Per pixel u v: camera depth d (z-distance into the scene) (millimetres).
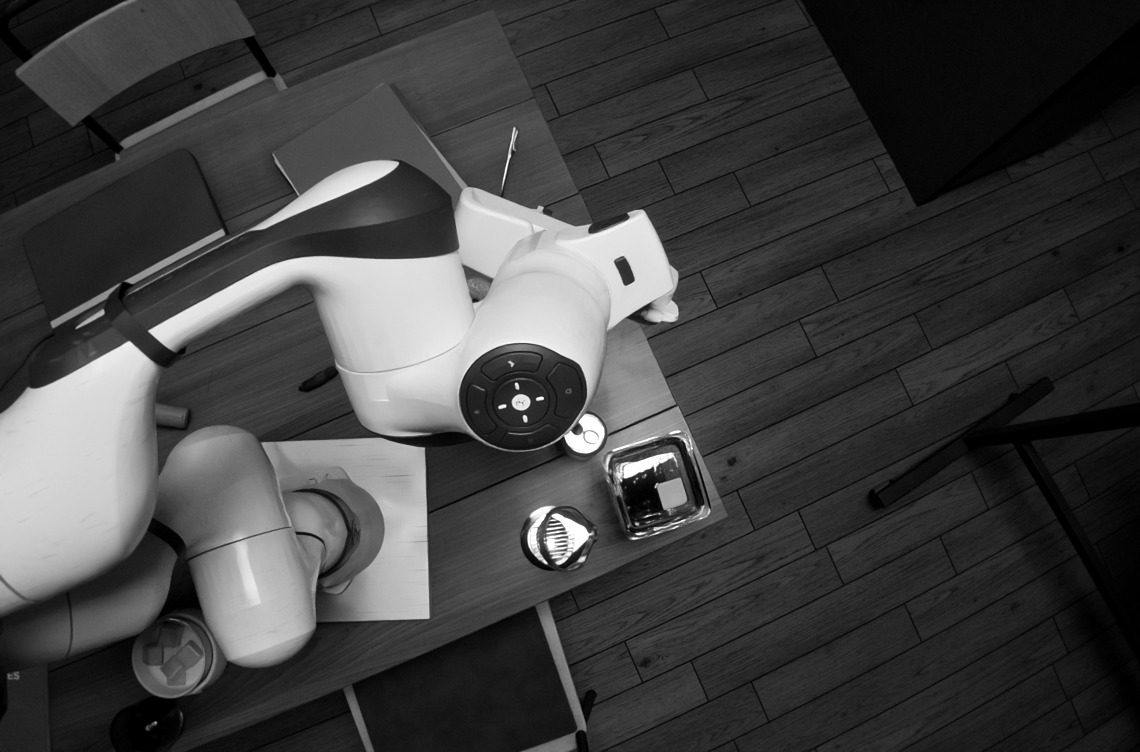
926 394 1897
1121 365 1930
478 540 1074
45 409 355
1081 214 2006
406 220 400
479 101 1195
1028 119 1508
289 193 1159
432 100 1193
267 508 710
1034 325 1941
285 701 1024
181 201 1123
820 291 1937
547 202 1168
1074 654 1788
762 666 1765
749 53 2055
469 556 1070
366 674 1035
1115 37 1182
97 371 362
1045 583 1819
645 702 1742
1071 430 1351
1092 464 1878
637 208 1960
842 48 2002
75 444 359
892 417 1883
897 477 1856
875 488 1814
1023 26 1372
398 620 1038
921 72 1732
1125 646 1795
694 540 1814
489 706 1291
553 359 394
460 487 1087
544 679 1303
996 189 2009
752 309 1922
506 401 400
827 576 1808
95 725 1006
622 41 2048
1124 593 1820
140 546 598
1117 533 1848
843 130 2022
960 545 1830
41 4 2024
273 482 735
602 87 2020
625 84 2023
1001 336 1932
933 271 1958
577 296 443
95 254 1104
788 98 2033
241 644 666
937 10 1584
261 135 1174
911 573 1815
